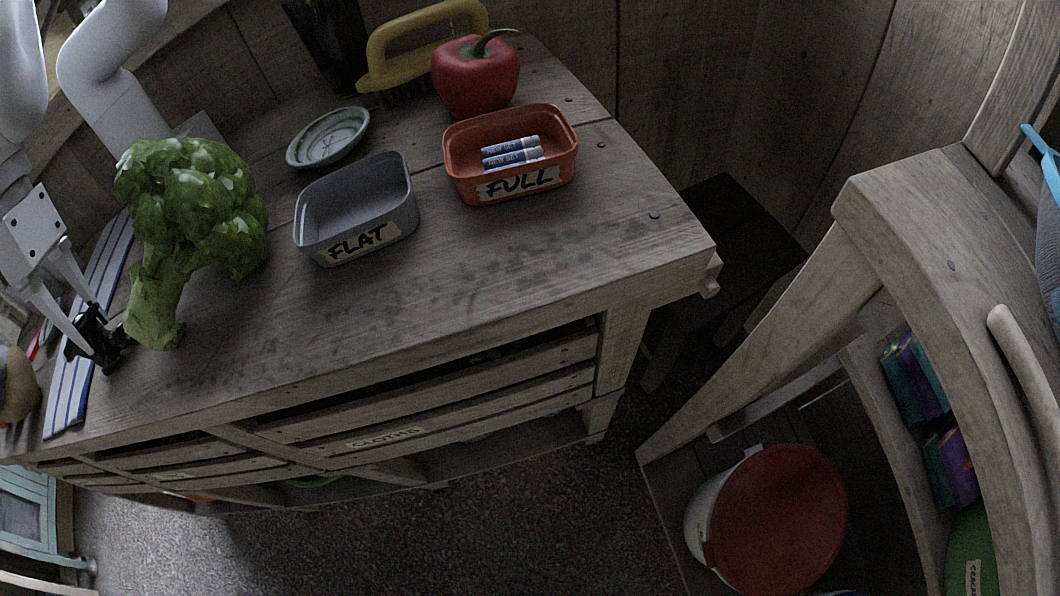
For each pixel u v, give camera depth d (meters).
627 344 0.381
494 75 0.280
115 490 0.434
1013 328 0.063
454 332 0.216
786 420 0.791
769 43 0.551
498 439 0.817
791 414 0.797
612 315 0.312
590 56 0.568
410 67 0.345
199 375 0.222
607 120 0.308
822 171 0.561
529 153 0.272
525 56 0.401
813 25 0.427
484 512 0.867
